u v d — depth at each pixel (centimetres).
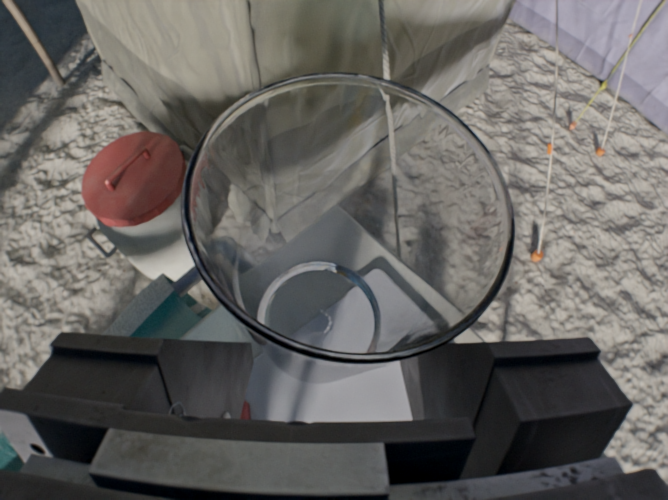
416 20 79.3
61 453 5.3
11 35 169.9
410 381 14.2
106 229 89.6
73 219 123.5
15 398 5.1
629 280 127.3
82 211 125.0
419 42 88.7
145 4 69.9
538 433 5.9
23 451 5.4
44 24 174.2
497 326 117.3
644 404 107.9
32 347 104.0
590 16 157.0
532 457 6.3
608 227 136.5
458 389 8.9
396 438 5.1
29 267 114.8
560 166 147.2
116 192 85.9
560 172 145.8
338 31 68.6
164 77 91.3
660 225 139.7
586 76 177.5
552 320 119.1
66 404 5.2
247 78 65.5
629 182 147.8
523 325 117.9
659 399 108.7
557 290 123.7
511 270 125.7
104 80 150.2
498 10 110.0
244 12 52.0
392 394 30.5
